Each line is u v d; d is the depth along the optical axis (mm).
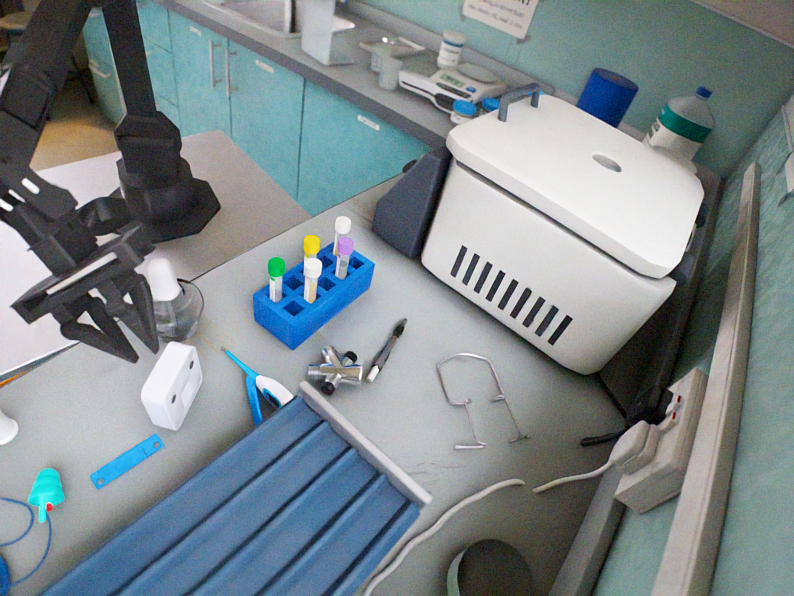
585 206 499
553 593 417
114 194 772
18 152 319
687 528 288
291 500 339
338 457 371
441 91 1147
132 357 429
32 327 569
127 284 386
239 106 1562
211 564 298
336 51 1348
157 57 1733
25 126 331
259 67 1392
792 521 224
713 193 1163
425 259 691
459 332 649
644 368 684
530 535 468
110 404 462
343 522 331
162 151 690
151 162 701
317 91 1295
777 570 211
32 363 540
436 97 1163
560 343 606
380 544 326
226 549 307
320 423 386
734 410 358
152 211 720
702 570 256
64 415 441
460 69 1308
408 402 551
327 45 1372
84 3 397
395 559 420
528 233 549
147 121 643
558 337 602
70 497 391
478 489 493
